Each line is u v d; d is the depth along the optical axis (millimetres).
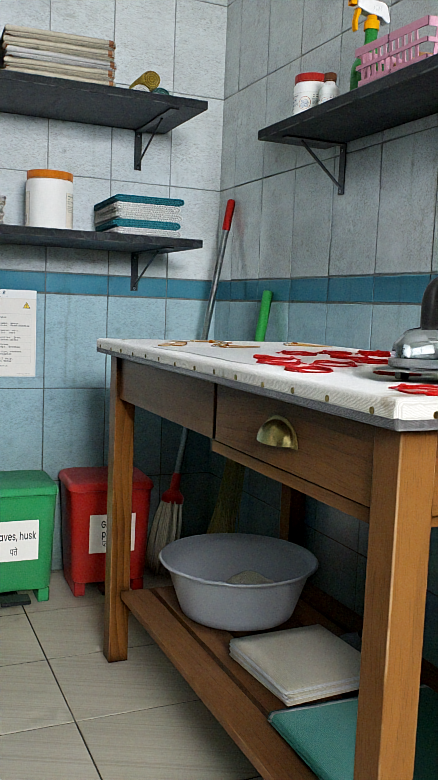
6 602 2144
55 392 2473
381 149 1777
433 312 958
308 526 2091
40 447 2473
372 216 1810
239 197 2478
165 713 1674
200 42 2536
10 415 2424
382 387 901
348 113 1621
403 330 1705
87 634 2056
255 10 2368
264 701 1382
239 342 1945
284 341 2207
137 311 2552
